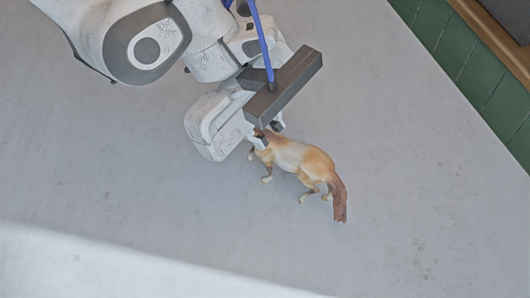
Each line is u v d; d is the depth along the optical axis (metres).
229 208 0.922
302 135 1.009
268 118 0.675
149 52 0.652
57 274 0.847
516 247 0.913
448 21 1.229
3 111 1.001
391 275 0.875
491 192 0.967
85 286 0.839
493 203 0.955
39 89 1.032
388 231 0.916
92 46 0.668
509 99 1.140
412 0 1.321
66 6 0.709
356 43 1.138
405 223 0.926
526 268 0.894
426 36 1.320
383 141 1.012
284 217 0.919
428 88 1.085
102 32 0.645
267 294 0.848
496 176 0.985
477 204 0.952
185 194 0.932
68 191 0.923
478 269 0.889
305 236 0.903
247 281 0.857
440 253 0.900
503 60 1.089
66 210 0.904
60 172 0.941
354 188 0.956
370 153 0.996
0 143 0.965
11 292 0.828
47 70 1.057
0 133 0.976
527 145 1.139
